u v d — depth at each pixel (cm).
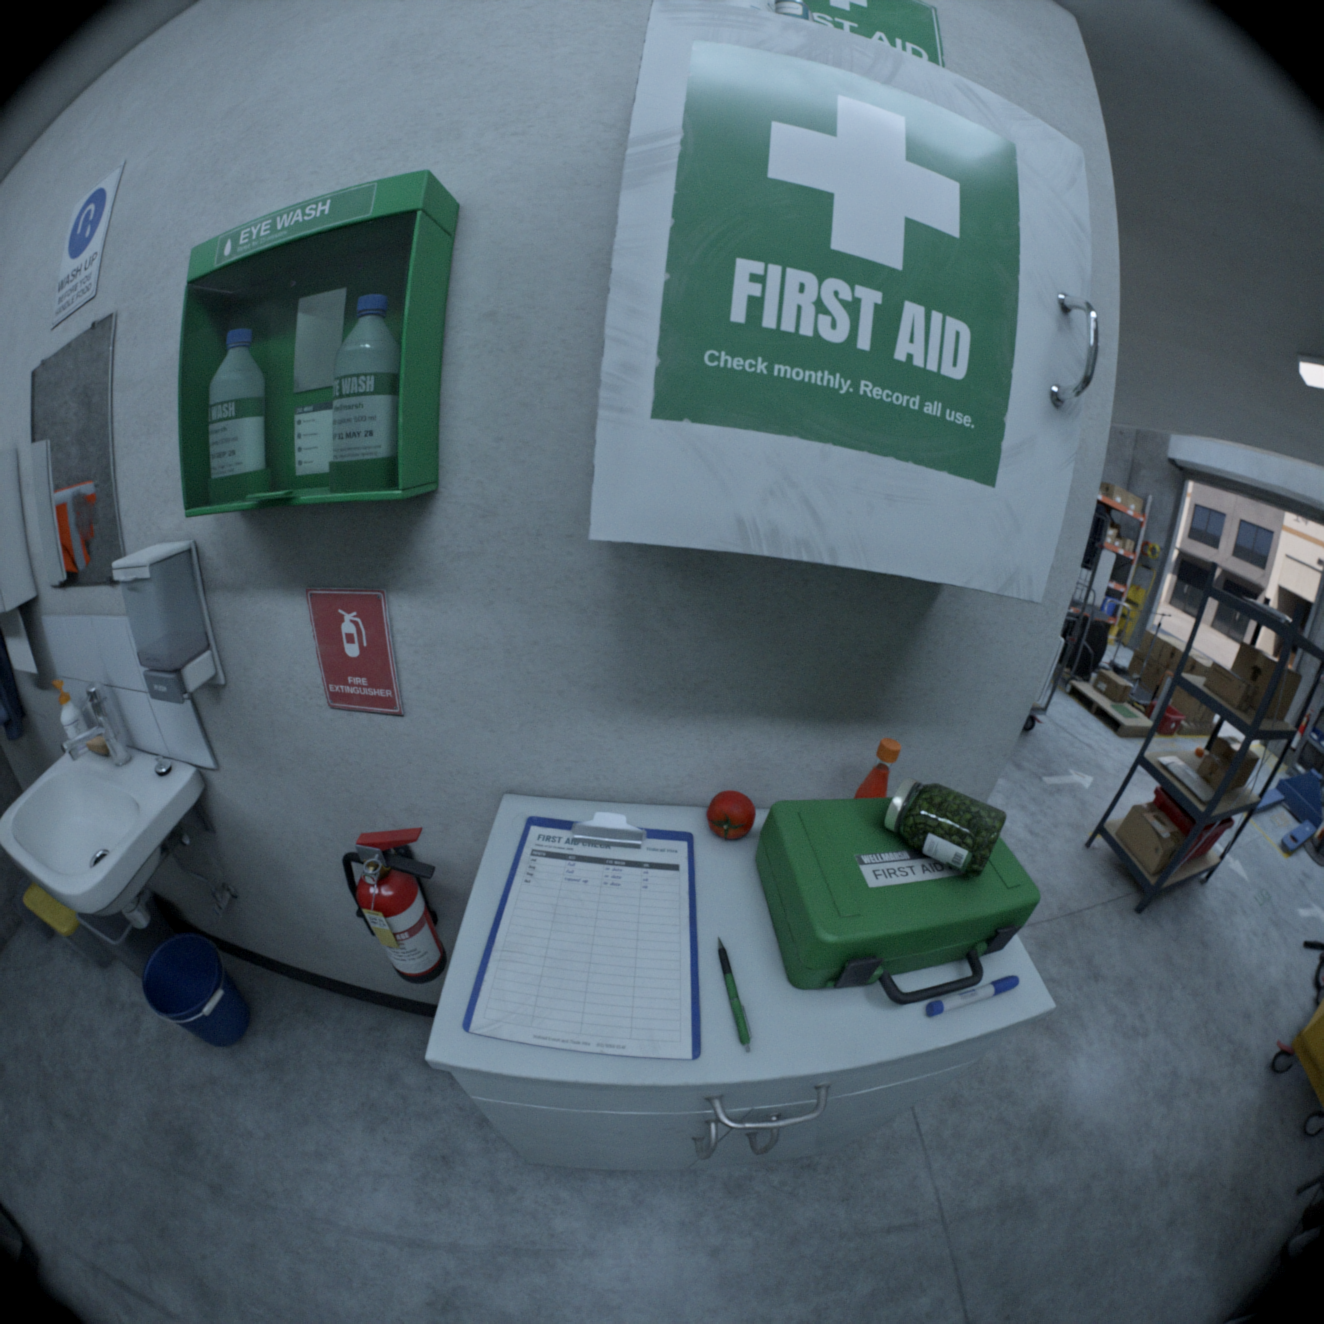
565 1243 58.1
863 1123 58.8
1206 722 310.2
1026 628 59.1
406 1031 100.7
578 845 60.7
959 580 38.2
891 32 19.5
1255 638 129.3
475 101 27.0
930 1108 87.6
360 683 59.6
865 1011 41.3
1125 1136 57.2
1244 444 135.6
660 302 28.3
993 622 58.6
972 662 61.4
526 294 40.2
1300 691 239.8
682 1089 35.2
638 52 24.8
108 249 22.1
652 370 30.7
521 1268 50.4
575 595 55.9
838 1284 46.9
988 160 19.8
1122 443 502.5
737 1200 70.5
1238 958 95.1
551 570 54.4
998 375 29.8
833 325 28.9
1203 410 138.2
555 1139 53.5
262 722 62.5
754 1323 40.1
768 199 24.2
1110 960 120.0
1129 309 100.6
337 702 60.8
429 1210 58.5
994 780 72.0
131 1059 54.4
